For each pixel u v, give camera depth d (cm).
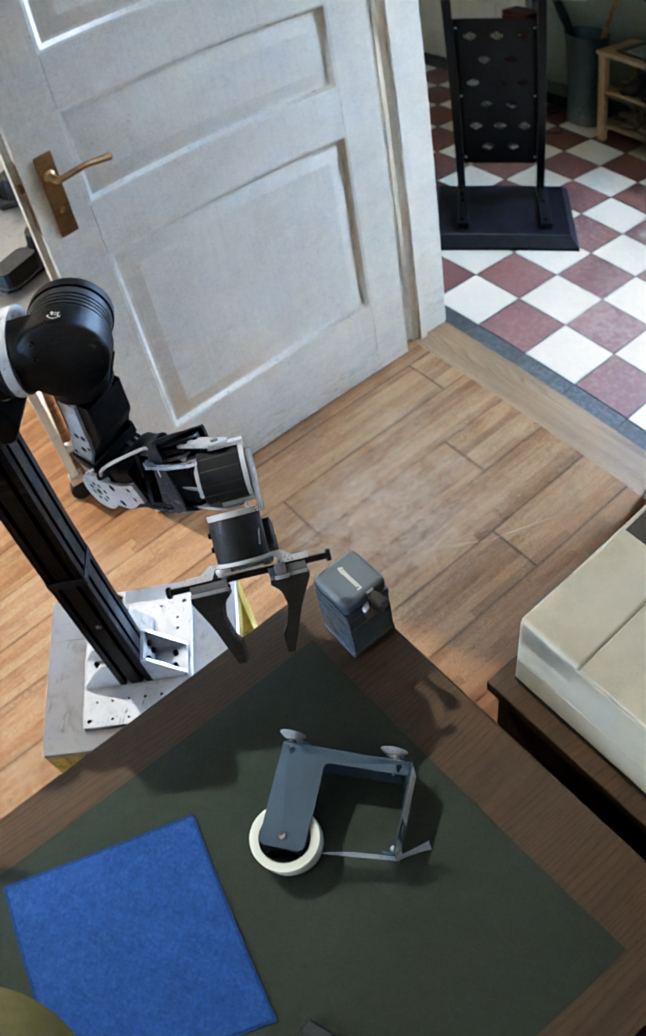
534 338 245.7
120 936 83.8
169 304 180.6
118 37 130.3
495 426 225.2
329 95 170.5
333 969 79.6
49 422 205.7
